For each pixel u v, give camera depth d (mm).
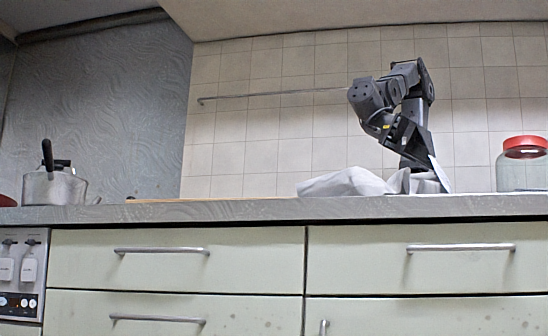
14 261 1389
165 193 2028
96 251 1332
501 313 1075
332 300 1169
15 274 1381
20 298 1363
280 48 2027
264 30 2022
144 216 1296
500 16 1805
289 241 1217
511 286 1080
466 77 1831
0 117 2293
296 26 1985
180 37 2148
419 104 1614
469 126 1797
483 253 1108
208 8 1900
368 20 1917
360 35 1958
